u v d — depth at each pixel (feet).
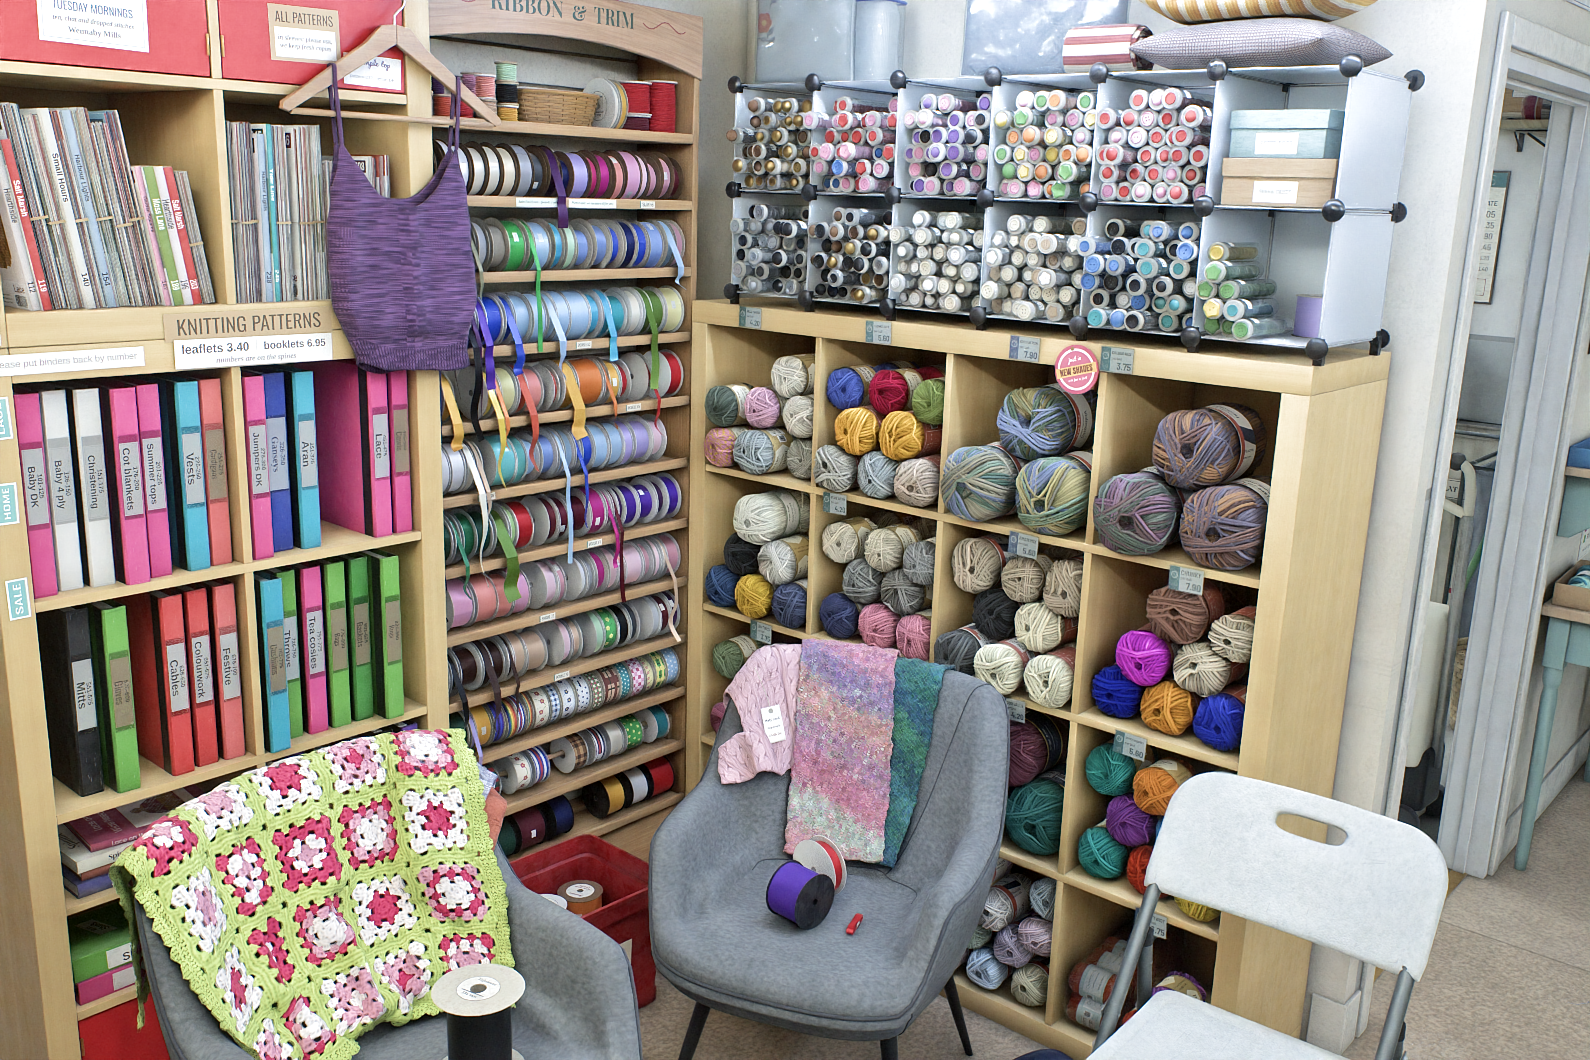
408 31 7.793
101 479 7.110
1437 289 8.448
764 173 10.528
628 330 10.585
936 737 8.964
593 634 10.785
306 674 8.234
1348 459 8.377
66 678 7.263
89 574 7.176
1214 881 7.521
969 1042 9.476
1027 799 9.507
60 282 6.805
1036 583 9.292
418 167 8.082
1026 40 8.823
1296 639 8.256
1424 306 8.513
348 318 7.778
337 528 8.561
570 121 9.737
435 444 8.518
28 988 7.399
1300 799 7.514
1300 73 7.812
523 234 9.603
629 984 7.088
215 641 7.760
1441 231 8.381
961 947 8.024
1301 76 7.988
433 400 8.450
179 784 7.655
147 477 7.265
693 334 10.805
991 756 8.600
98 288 6.938
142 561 7.272
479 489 9.538
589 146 10.576
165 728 7.652
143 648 7.683
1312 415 7.794
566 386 10.104
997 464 9.047
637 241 10.362
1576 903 11.918
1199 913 8.727
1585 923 11.585
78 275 6.851
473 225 9.311
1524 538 11.627
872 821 8.942
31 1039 7.502
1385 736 9.172
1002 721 8.691
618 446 10.625
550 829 10.869
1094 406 9.284
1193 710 8.693
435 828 7.384
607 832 11.249
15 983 7.530
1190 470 8.239
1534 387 11.358
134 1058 7.754
